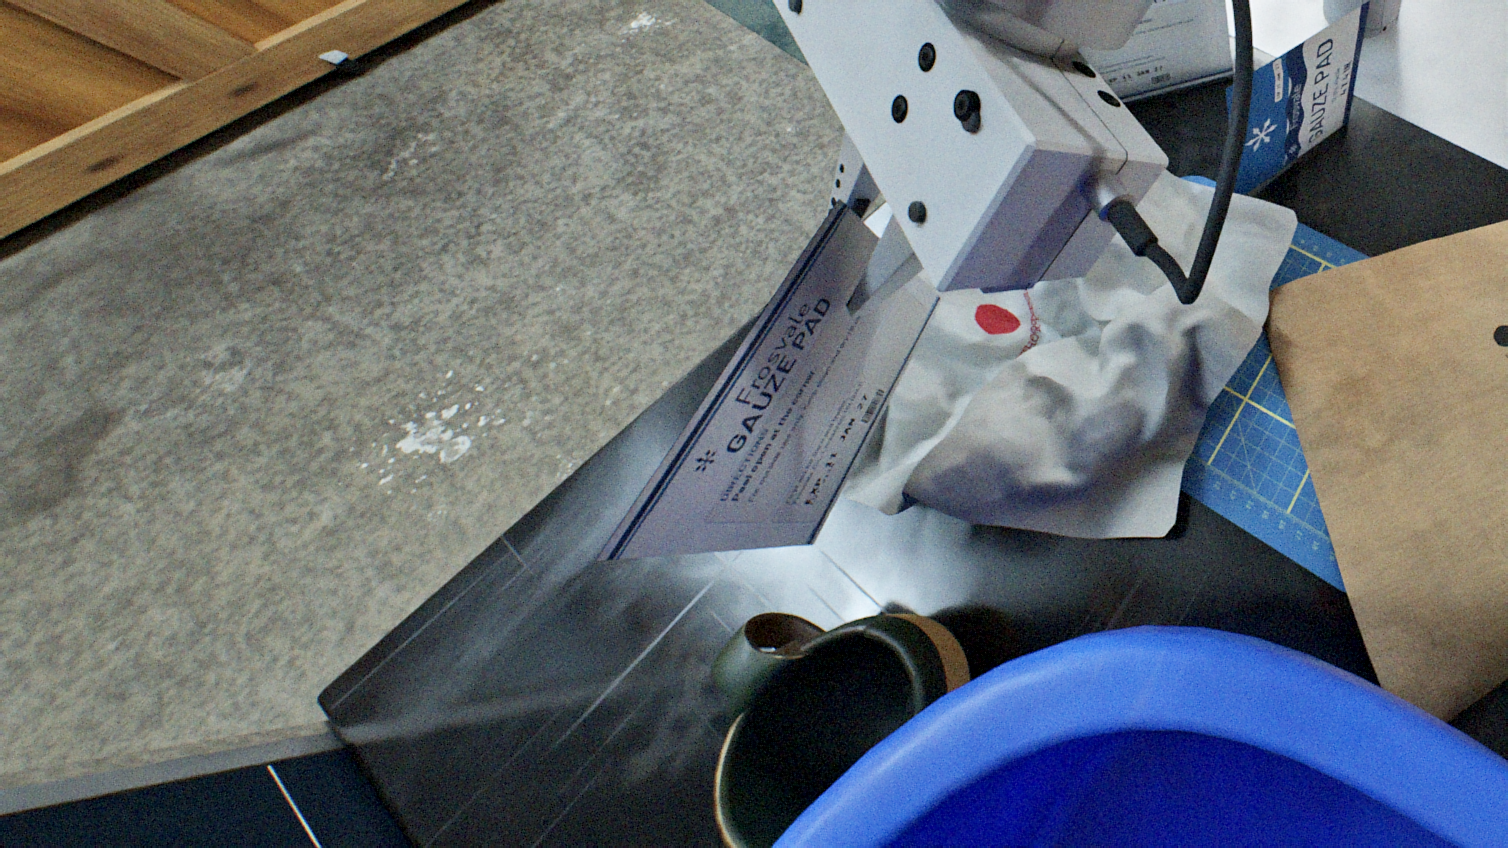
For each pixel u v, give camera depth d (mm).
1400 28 717
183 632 976
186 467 1095
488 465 1110
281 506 1068
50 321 1220
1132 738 272
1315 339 362
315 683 949
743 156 1462
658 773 269
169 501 1068
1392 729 144
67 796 212
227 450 1111
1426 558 289
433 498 1081
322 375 1182
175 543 1037
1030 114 153
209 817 228
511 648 289
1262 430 344
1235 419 347
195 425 1131
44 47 1230
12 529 1041
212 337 1213
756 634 255
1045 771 213
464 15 1670
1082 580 309
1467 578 284
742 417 193
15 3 1171
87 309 1234
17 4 1173
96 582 1006
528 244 1332
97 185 1324
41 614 983
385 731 273
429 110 1506
